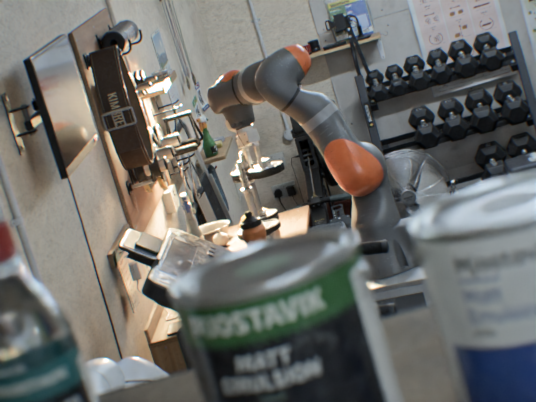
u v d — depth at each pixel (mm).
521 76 9066
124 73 5523
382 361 1187
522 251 1105
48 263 4277
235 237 6271
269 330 1135
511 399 1138
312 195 8767
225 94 5549
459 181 9105
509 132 9451
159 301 4238
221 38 9408
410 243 5327
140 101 5836
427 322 1469
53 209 4497
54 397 1174
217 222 6386
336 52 9387
